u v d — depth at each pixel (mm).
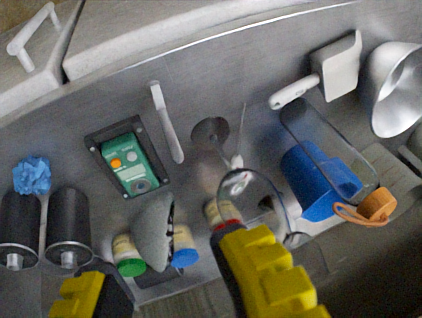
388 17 412
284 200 700
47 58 405
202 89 410
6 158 371
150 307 722
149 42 388
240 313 61
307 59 429
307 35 397
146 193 522
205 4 391
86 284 82
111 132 393
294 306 60
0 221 357
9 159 374
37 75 365
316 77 409
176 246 597
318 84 434
